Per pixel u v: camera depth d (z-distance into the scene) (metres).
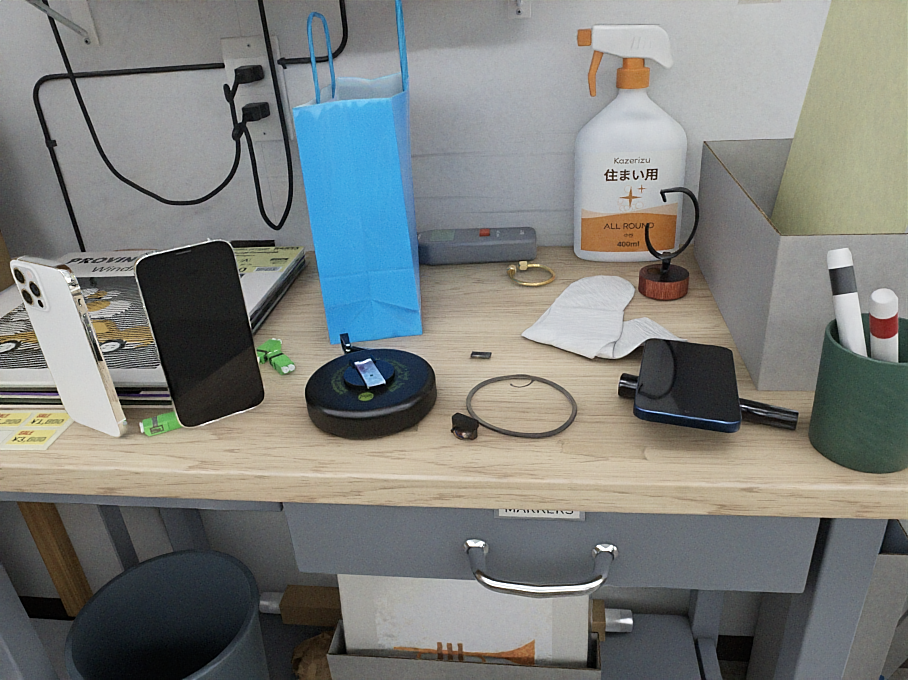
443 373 0.619
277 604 1.119
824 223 0.643
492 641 0.903
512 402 0.571
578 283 0.763
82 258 0.877
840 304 0.469
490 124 0.829
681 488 0.473
